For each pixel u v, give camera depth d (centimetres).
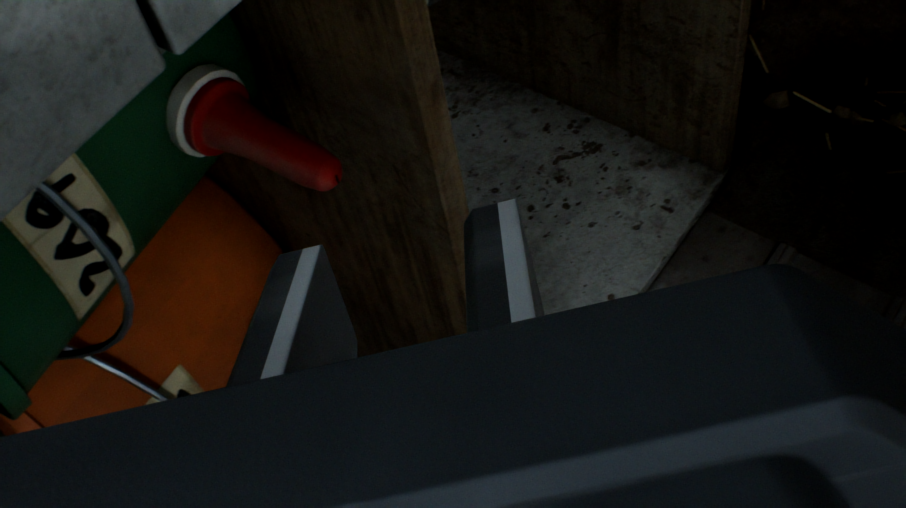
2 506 10.1
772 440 8.6
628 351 9.8
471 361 10.3
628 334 10.0
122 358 74.5
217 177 81.0
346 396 10.3
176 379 77.2
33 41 30.4
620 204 106.0
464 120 115.0
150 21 34.7
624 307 10.4
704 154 106.3
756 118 113.8
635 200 106.1
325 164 53.9
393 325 81.6
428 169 58.8
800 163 109.6
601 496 8.7
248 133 55.6
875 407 8.6
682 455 8.7
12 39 29.7
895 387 9.2
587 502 8.6
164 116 56.4
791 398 8.7
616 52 102.9
